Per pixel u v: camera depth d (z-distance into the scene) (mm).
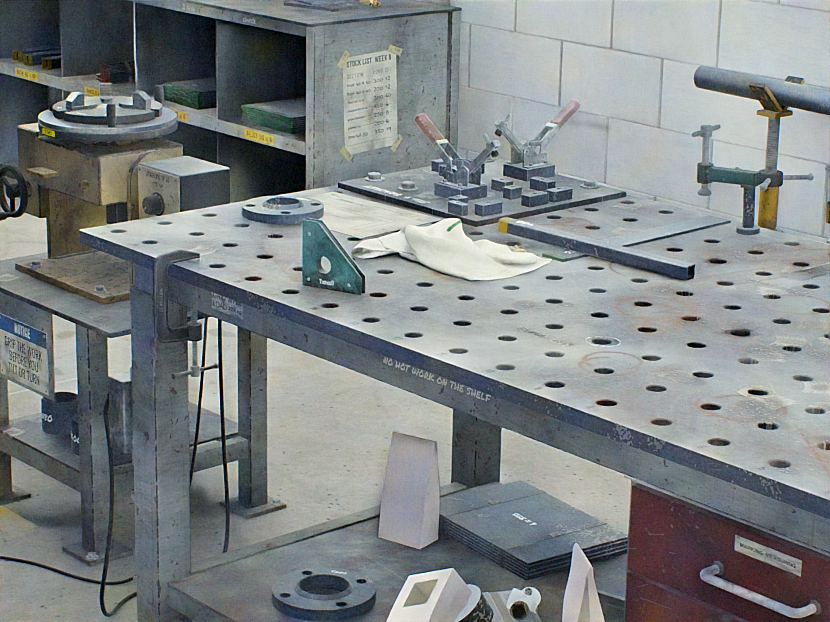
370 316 3170
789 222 5632
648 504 2791
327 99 6078
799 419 2742
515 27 6314
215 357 5766
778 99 5093
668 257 3546
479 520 4016
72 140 4451
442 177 4065
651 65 5913
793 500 2507
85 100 4493
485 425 4276
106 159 4311
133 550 4442
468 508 4073
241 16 6217
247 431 4616
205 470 4914
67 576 4304
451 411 5359
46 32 7503
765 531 2647
